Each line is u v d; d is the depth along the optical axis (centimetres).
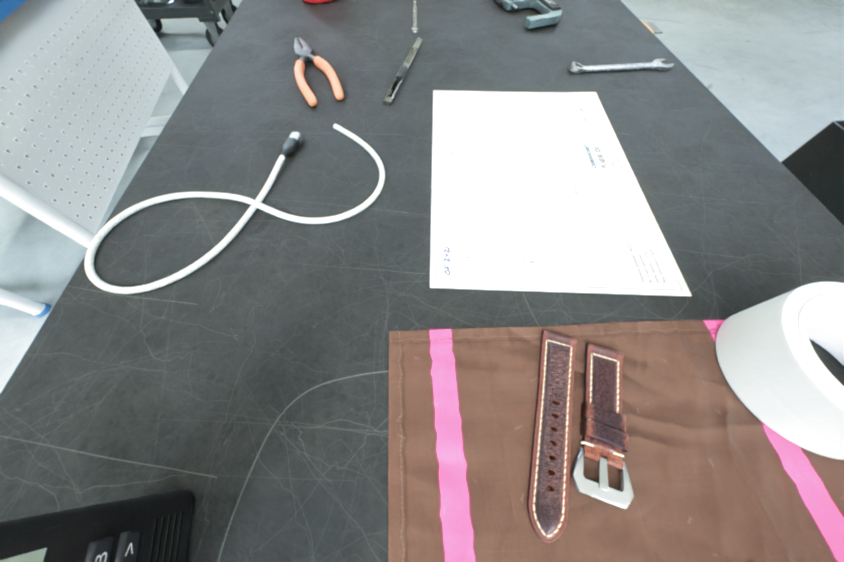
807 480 17.4
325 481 17.8
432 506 17.1
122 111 104.0
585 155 32.0
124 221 28.3
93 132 91.9
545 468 17.5
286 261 25.8
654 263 25.0
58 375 21.2
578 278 24.3
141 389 20.6
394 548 16.2
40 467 18.4
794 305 18.0
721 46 211.0
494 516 16.8
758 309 19.8
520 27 47.7
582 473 17.3
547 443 18.1
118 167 98.9
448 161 31.8
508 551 16.0
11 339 109.2
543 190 29.5
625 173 30.4
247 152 33.2
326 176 31.0
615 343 21.6
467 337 22.0
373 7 52.5
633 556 15.9
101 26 100.8
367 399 20.1
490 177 30.5
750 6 243.7
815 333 21.1
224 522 16.9
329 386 20.5
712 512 16.7
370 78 40.6
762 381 18.1
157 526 14.5
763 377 18.0
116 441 19.0
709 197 28.8
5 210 141.7
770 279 24.2
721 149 32.2
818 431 16.6
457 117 35.6
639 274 24.4
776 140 159.0
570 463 18.0
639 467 17.8
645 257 25.3
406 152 32.8
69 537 11.0
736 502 16.9
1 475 18.2
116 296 24.3
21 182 71.3
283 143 31.9
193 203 29.4
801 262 24.9
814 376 15.9
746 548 15.9
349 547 16.3
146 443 18.9
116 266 25.8
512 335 22.1
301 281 24.7
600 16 49.3
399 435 18.9
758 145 32.5
